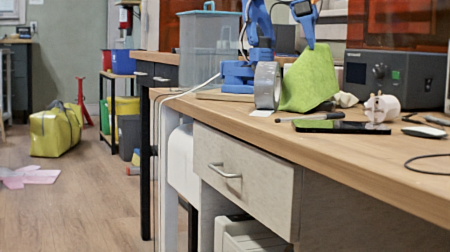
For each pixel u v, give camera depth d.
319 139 0.715
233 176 0.895
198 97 1.181
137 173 3.497
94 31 6.094
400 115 0.937
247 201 0.885
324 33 1.810
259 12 1.171
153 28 3.216
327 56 1.037
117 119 3.997
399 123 0.894
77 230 2.416
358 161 0.582
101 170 3.585
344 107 1.090
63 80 6.045
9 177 3.257
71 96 6.109
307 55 1.027
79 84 5.283
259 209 0.841
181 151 1.312
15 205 2.733
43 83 5.961
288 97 1.021
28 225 2.442
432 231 0.858
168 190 1.454
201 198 1.161
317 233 0.765
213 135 1.027
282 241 1.083
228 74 1.202
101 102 4.466
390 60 1.071
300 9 1.012
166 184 1.449
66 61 6.024
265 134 0.781
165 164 1.440
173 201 1.465
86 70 6.130
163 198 1.464
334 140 0.711
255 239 1.090
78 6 5.976
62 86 6.051
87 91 6.173
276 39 1.839
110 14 6.018
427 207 0.468
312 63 1.020
